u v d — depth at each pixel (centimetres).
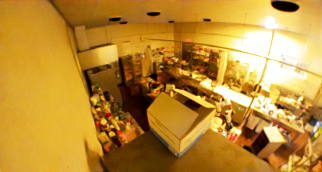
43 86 33.8
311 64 219.8
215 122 245.3
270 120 237.9
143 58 661.0
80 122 75.3
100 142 118.7
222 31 477.1
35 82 27.6
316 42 180.3
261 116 265.6
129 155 73.5
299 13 73.4
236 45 450.7
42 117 25.9
